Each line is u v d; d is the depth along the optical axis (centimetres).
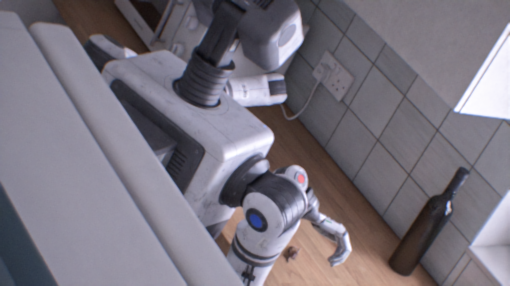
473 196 256.2
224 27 170.4
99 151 81.6
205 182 171.6
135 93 174.0
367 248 263.0
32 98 83.3
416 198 270.6
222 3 169.8
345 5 291.6
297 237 251.5
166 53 188.0
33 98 83.3
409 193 272.5
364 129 285.5
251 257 185.0
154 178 82.9
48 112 82.7
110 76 176.4
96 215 74.4
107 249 71.8
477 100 223.5
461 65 220.3
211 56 172.8
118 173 82.8
